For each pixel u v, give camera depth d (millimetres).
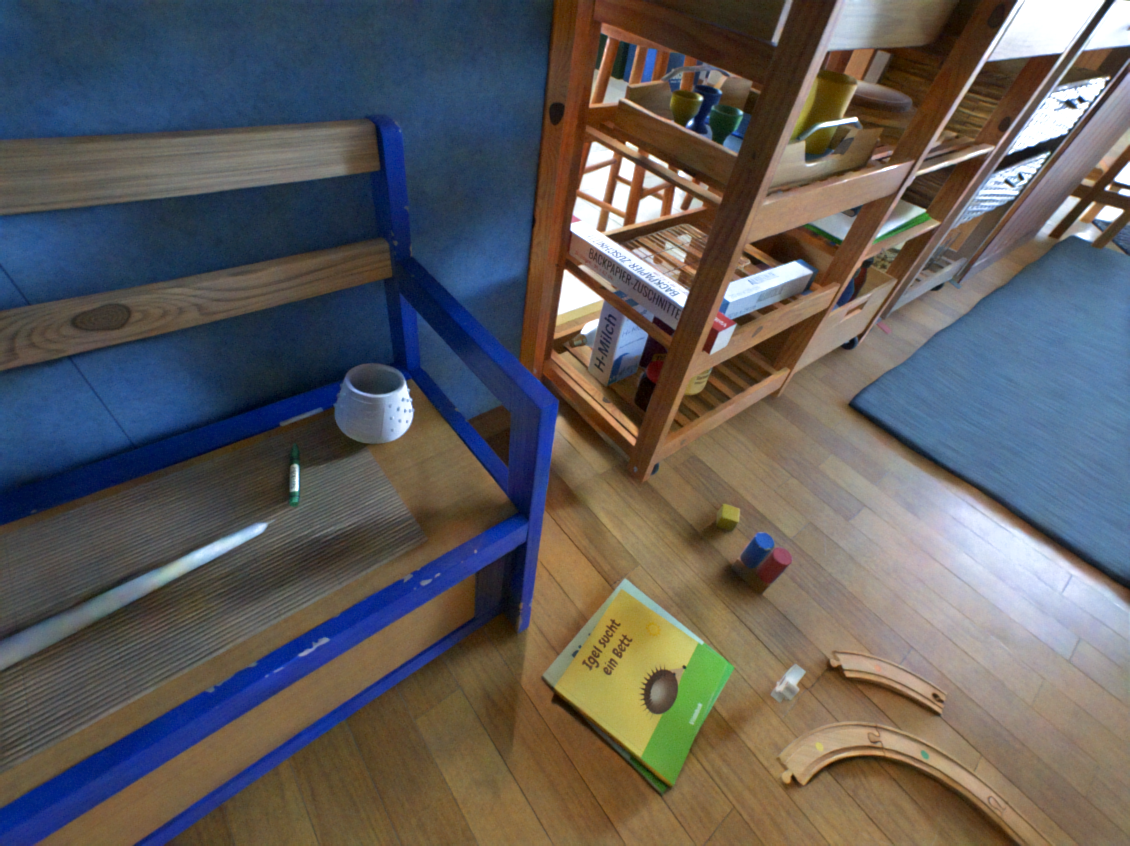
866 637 863
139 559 488
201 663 438
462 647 764
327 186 568
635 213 1371
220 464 571
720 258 680
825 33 501
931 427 1256
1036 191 1641
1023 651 887
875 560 973
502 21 575
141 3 405
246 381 654
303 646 457
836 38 629
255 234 553
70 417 556
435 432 650
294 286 555
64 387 535
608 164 1507
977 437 1257
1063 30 892
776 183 722
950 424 1278
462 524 565
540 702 727
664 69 1172
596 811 650
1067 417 1364
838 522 1024
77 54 402
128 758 391
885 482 1118
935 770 731
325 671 548
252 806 611
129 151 408
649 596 860
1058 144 1428
